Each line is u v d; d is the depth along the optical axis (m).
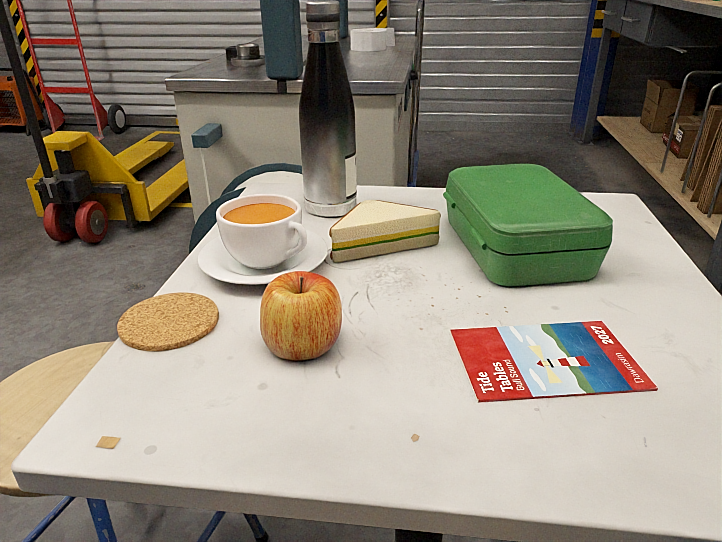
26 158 3.524
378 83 1.354
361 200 0.844
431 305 0.584
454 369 0.493
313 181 0.766
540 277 0.609
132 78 4.002
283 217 0.636
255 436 0.427
